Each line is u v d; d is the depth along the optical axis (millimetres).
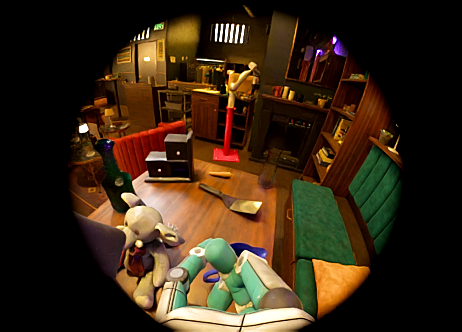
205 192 690
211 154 2566
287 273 933
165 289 91
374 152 1034
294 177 2305
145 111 2995
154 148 1264
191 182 736
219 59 4996
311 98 2108
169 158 660
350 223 1126
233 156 2585
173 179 710
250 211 571
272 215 628
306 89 2066
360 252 900
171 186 692
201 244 149
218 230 535
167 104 2863
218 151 2667
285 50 1875
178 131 1403
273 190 770
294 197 1230
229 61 4893
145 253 334
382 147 890
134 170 1328
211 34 4562
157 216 354
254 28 4196
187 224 537
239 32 4362
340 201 1352
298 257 809
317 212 1077
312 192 1276
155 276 327
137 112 3064
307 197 1211
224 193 702
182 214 571
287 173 2376
